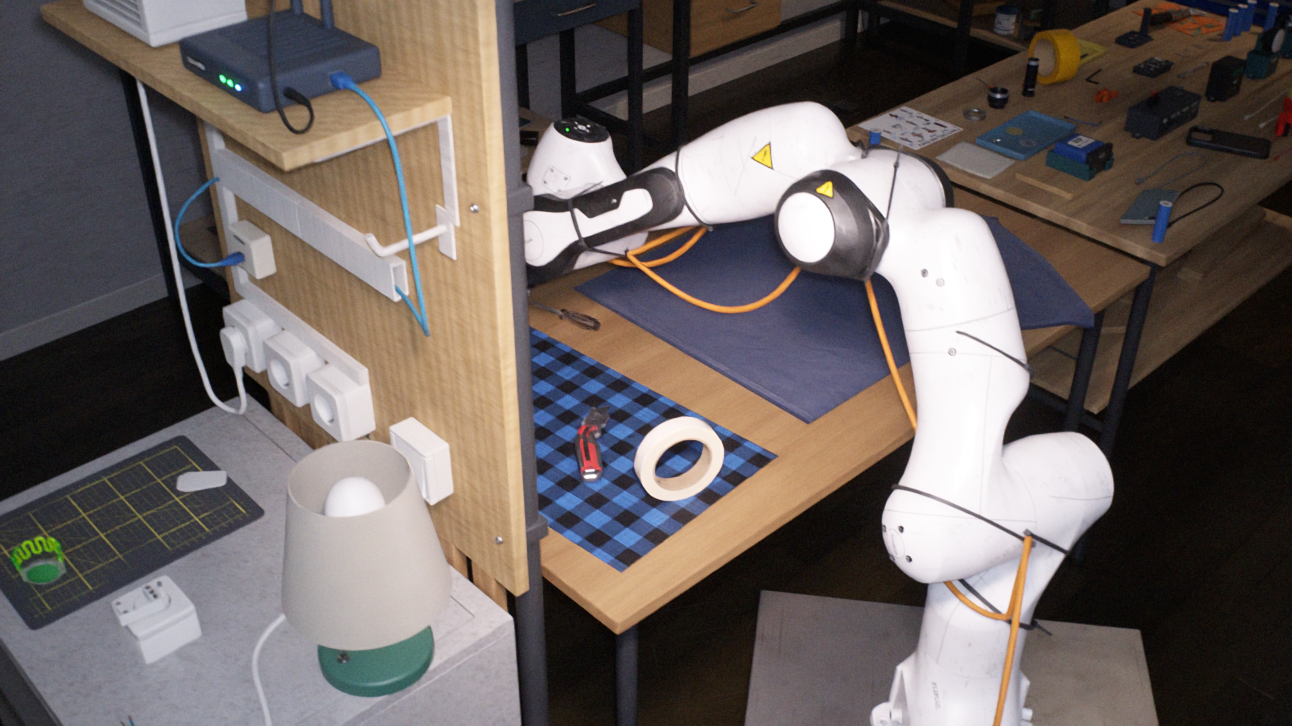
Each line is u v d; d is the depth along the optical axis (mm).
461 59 1147
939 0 5144
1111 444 2541
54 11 1376
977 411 1277
